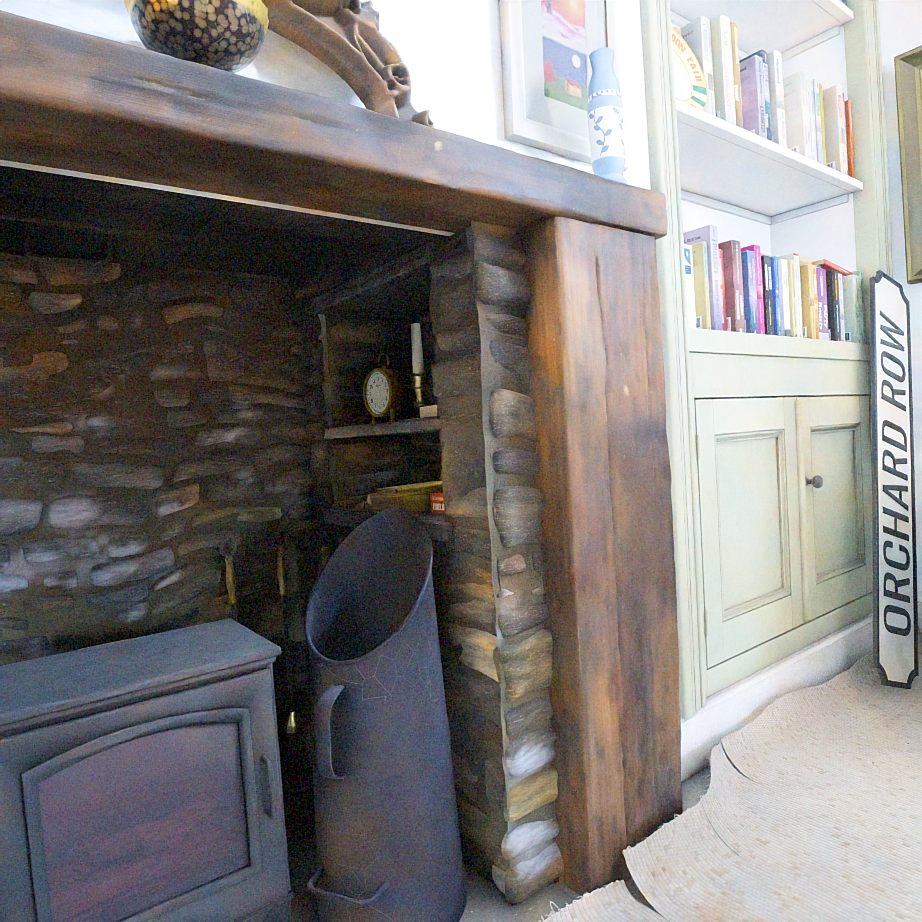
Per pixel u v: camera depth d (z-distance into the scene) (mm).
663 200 1039
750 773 1263
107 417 1174
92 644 1157
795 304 1631
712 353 1381
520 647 946
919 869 967
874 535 1629
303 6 754
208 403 1284
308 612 952
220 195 768
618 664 983
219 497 1283
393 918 867
